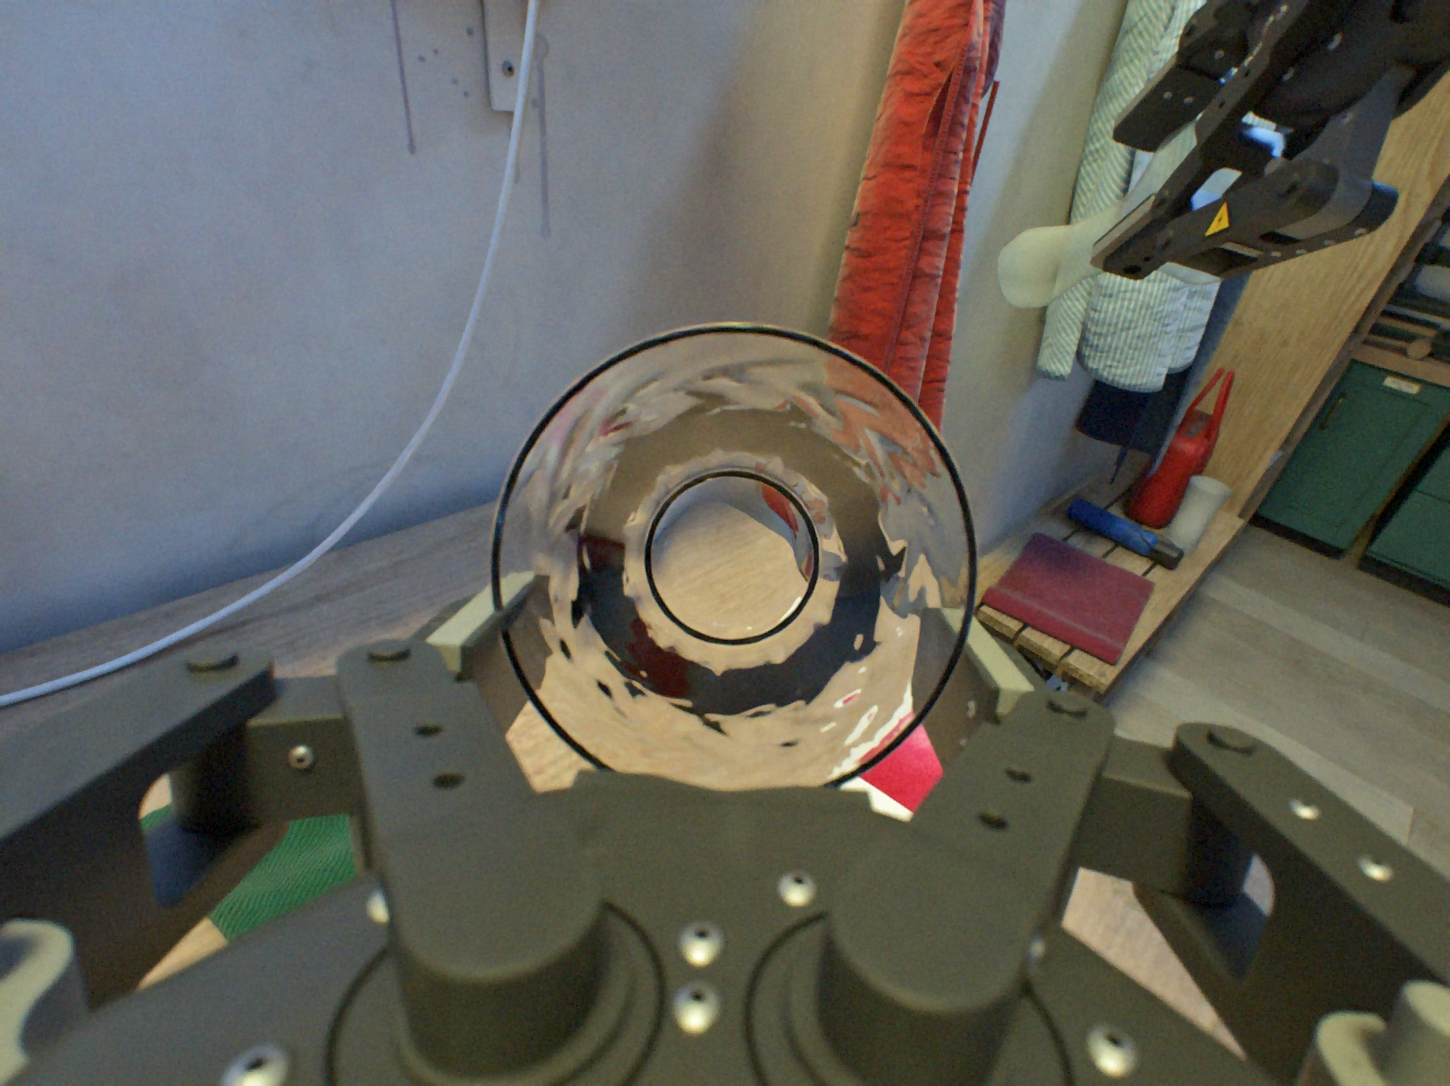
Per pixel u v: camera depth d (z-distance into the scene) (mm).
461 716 70
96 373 335
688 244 547
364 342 413
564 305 495
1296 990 68
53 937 56
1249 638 2071
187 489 385
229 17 309
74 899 63
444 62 374
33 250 301
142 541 382
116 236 317
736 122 523
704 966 51
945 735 120
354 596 413
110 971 67
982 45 549
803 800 73
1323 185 173
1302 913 68
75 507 354
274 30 321
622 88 449
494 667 110
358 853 85
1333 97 176
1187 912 87
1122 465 1942
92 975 65
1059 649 1218
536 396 515
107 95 295
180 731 73
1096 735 88
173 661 86
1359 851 70
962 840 58
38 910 59
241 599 373
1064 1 742
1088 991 52
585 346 525
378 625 396
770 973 51
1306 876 68
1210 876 87
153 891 72
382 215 388
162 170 317
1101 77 874
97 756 67
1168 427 1316
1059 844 58
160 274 334
